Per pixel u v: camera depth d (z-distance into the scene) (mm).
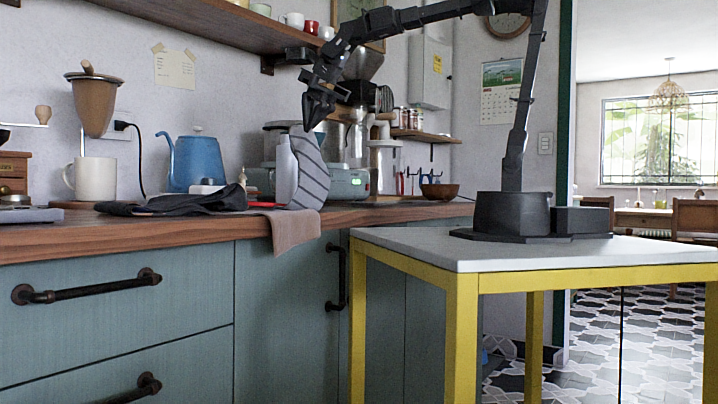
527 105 860
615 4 3386
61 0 1155
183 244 723
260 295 923
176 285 773
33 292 581
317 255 1059
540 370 1166
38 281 611
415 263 721
